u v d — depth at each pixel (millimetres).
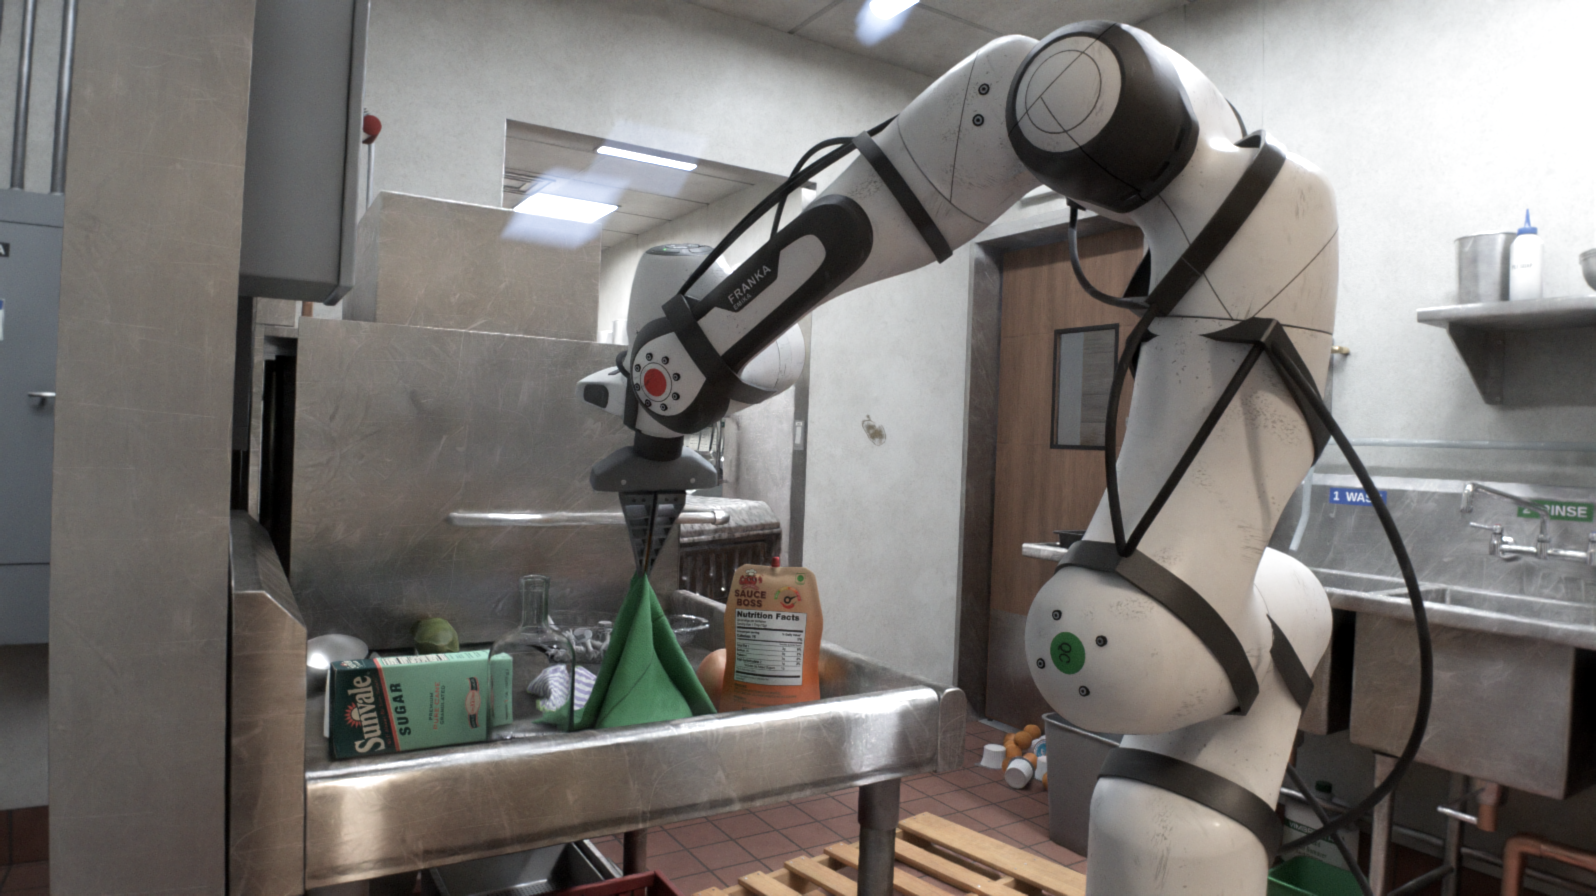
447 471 1398
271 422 1543
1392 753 1989
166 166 612
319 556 1307
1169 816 557
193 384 625
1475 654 1855
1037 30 3421
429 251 1460
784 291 713
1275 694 570
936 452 3972
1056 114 540
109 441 599
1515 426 2292
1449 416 2426
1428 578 2407
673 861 2611
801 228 700
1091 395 5098
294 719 672
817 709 926
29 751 2351
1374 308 2601
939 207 685
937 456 3975
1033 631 544
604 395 927
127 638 607
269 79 784
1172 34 3194
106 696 601
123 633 605
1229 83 3005
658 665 1013
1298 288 521
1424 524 2421
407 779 716
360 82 820
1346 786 2618
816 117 3613
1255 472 527
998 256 4094
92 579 596
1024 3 3213
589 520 1480
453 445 1402
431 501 1387
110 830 602
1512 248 2100
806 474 3627
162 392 615
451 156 2897
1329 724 2121
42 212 2221
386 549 1354
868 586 3798
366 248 1536
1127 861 563
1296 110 2808
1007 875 2386
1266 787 562
